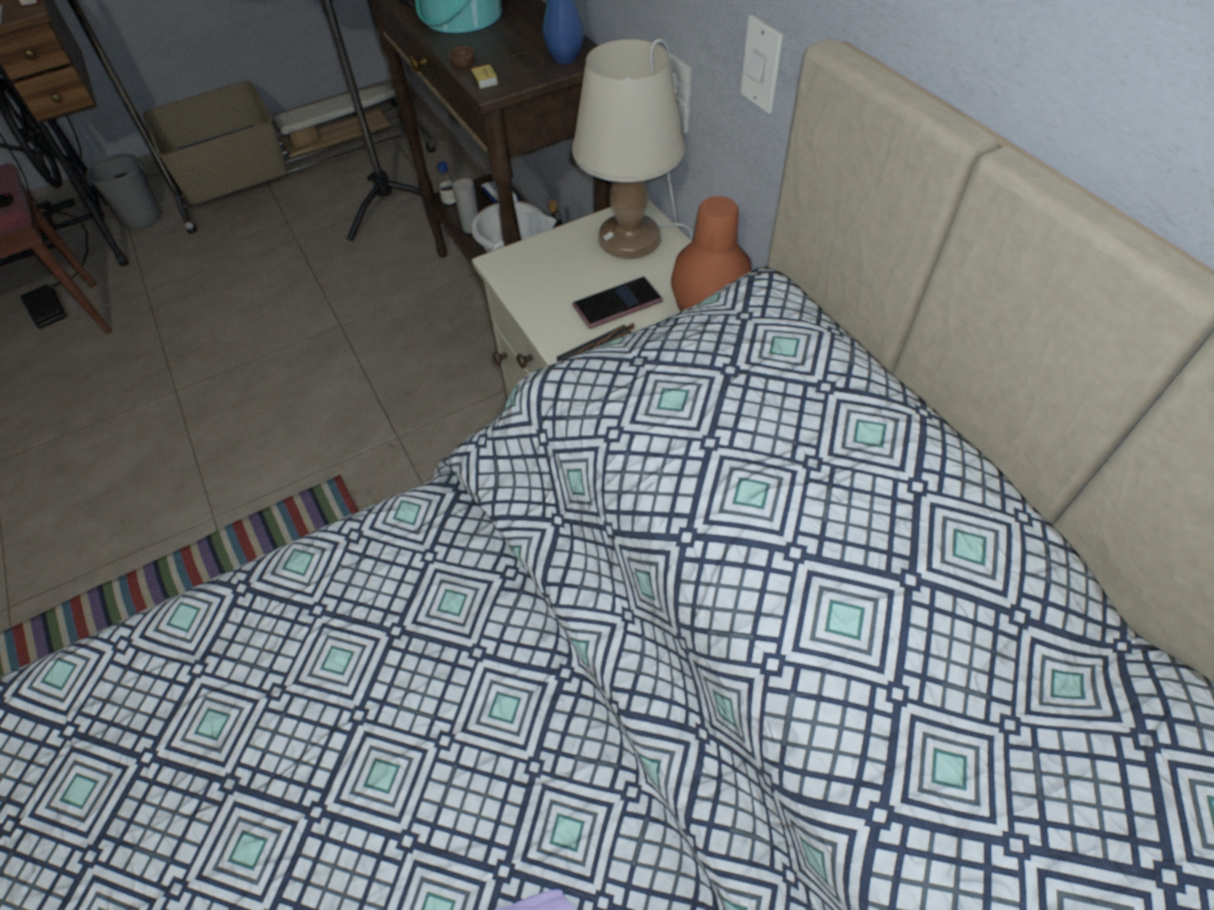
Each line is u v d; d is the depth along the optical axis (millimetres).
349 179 2711
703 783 806
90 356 2224
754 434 870
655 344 987
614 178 1299
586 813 848
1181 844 609
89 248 2530
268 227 2561
